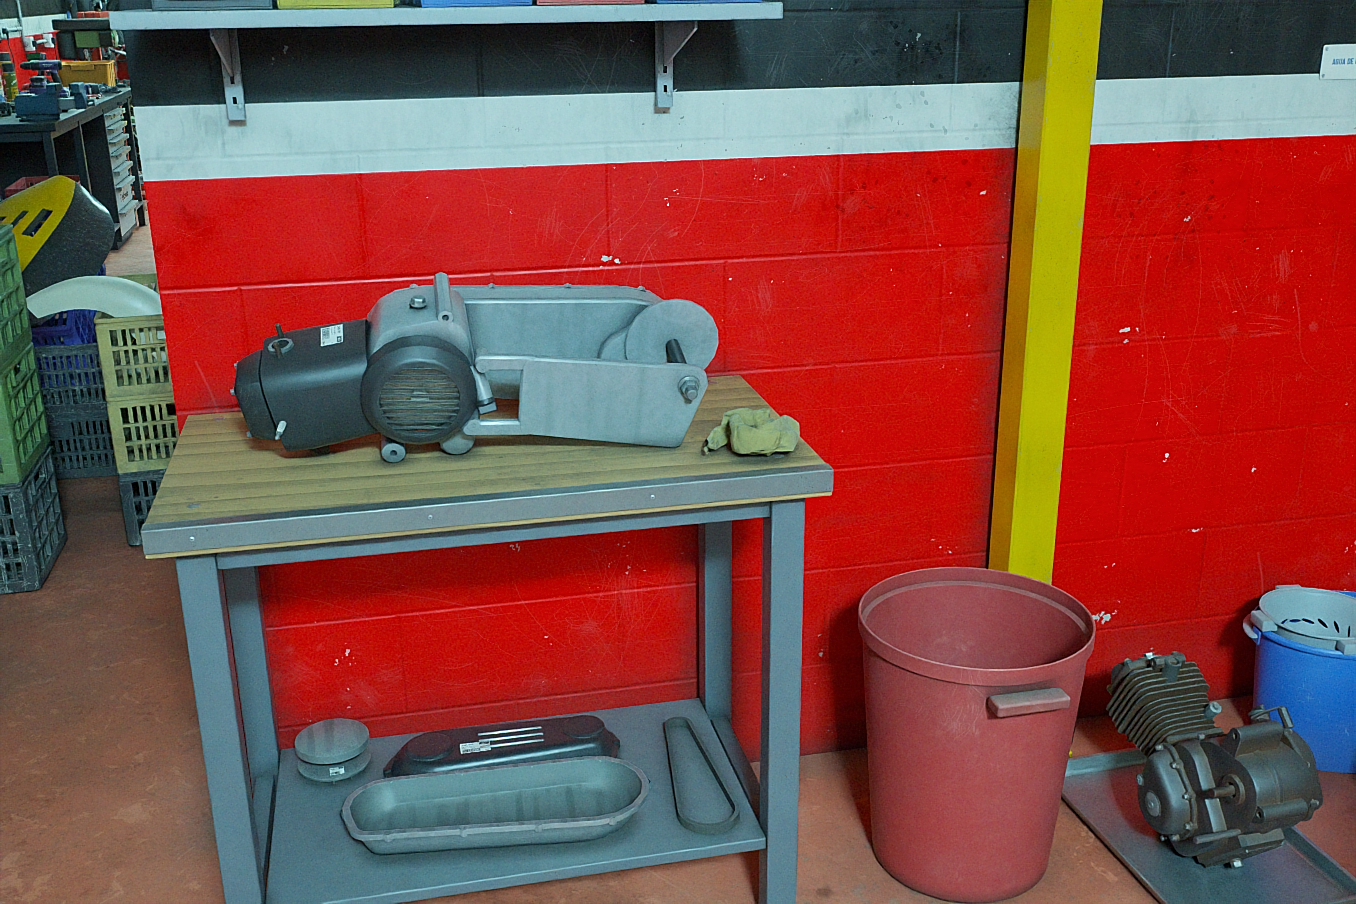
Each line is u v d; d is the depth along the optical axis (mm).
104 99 7595
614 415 1925
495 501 1786
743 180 2258
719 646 2441
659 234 2256
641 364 1889
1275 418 2649
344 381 1831
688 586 2480
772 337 2360
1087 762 2586
